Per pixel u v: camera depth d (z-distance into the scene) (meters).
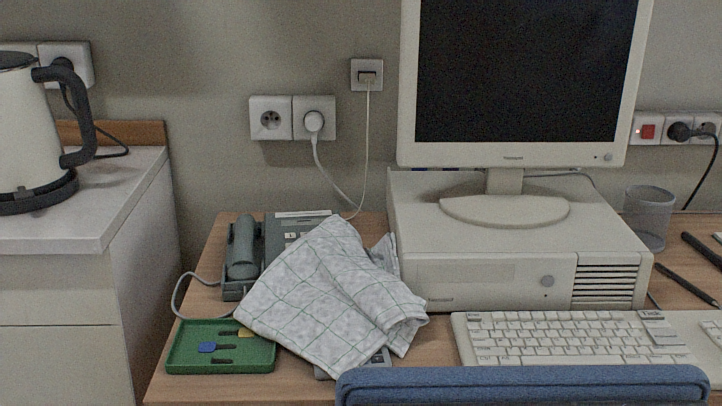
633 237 0.987
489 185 1.076
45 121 1.009
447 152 1.019
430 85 0.974
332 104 1.226
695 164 1.342
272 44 1.219
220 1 1.185
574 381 0.732
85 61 1.186
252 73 1.240
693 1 1.207
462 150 1.018
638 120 1.253
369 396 0.729
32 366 1.051
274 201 1.350
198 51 1.220
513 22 0.939
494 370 0.739
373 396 0.729
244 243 1.020
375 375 0.730
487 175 1.072
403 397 0.729
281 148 1.303
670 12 1.214
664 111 1.291
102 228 0.955
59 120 1.258
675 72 1.261
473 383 0.729
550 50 0.957
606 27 0.946
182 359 0.865
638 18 0.942
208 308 0.982
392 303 0.882
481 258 0.930
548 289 0.955
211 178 1.325
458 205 1.057
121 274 1.021
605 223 1.030
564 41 0.952
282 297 0.940
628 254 0.939
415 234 0.990
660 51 1.244
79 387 1.071
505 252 0.944
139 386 1.110
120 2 1.181
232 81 1.245
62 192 1.033
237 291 0.992
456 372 0.735
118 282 1.008
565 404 0.718
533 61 0.963
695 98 1.284
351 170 1.326
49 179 1.021
